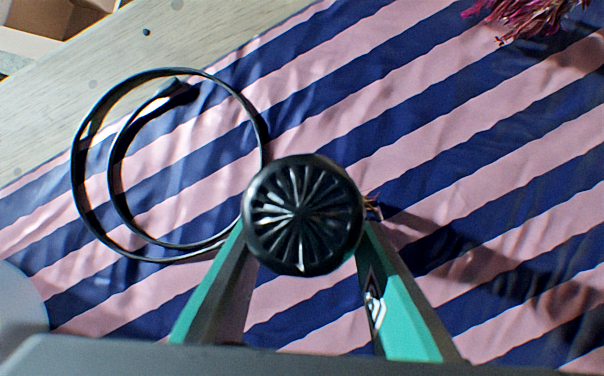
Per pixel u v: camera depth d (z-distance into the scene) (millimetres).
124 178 210
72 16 1115
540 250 181
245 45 207
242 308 68
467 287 184
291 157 64
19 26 960
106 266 206
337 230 59
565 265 179
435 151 190
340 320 190
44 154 218
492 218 185
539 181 183
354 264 191
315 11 204
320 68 201
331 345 189
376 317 69
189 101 209
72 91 219
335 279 192
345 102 198
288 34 205
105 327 204
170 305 201
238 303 63
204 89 208
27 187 216
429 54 194
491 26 191
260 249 62
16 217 216
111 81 216
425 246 187
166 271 203
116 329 203
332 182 62
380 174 193
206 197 203
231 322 57
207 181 204
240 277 63
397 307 56
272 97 203
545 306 179
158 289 202
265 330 194
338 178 61
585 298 177
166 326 200
